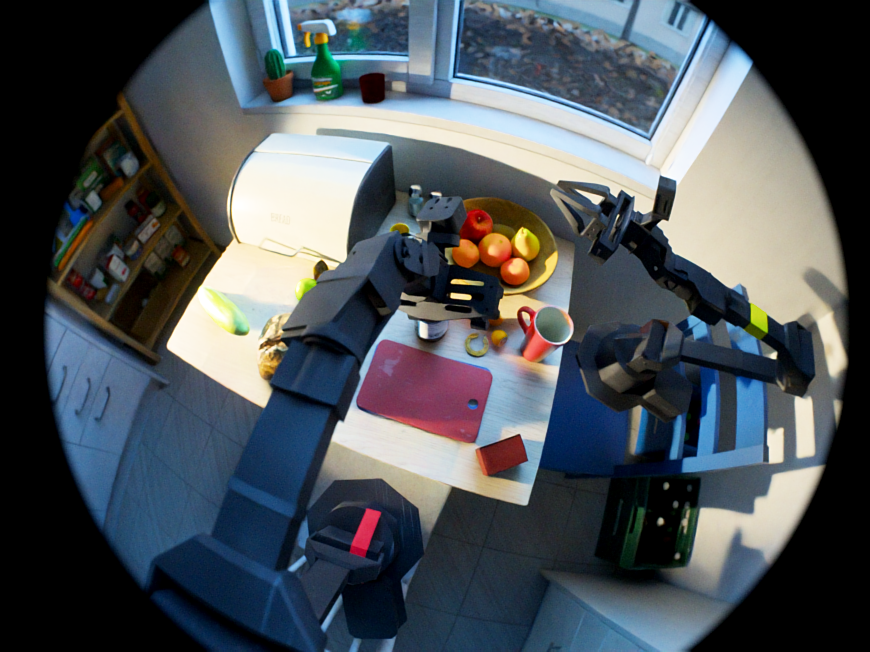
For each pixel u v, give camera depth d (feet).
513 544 3.454
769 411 2.279
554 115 1.984
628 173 1.862
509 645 2.726
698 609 1.533
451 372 1.934
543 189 2.243
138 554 2.515
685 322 2.232
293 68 1.995
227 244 4.889
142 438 3.463
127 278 3.093
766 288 1.934
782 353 0.927
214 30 1.327
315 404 0.533
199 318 1.990
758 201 1.398
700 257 2.107
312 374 0.552
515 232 2.391
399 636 2.750
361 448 1.715
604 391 1.926
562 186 1.359
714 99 1.160
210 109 2.159
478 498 3.727
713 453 1.527
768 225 1.481
